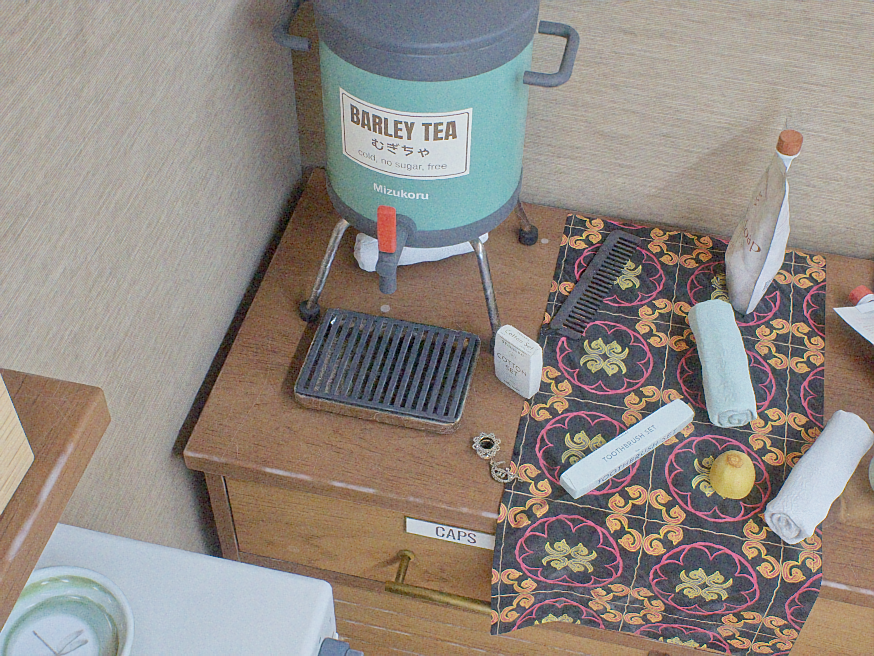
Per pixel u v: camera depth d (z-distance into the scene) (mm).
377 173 1075
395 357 1217
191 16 1016
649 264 1319
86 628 680
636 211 1373
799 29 1155
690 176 1318
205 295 1182
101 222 914
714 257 1328
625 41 1209
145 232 1003
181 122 1038
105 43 866
